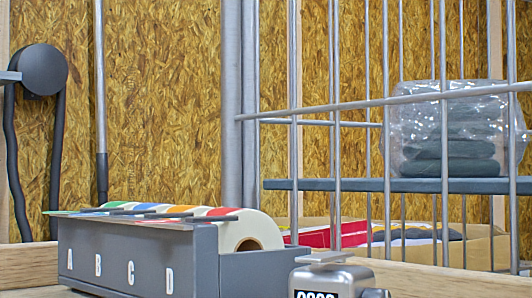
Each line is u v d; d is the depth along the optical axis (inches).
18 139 97.24
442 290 19.15
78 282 25.31
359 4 133.79
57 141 97.66
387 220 24.47
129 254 22.29
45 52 95.36
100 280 23.89
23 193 92.15
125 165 106.06
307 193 125.46
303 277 17.93
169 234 20.40
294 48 28.48
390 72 137.89
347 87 131.49
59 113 97.99
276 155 121.87
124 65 106.44
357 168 132.32
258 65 30.38
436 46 145.56
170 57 110.86
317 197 126.71
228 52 31.58
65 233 26.24
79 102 102.31
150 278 21.23
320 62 128.00
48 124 99.65
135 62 107.47
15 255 26.87
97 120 101.27
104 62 101.93
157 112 109.31
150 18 109.10
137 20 107.85
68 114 101.33
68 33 101.68
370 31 135.20
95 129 103.56
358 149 132.60
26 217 90.93
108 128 104.70
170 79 110.75
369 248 36.36
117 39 105.92
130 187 106.41
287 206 122.89
